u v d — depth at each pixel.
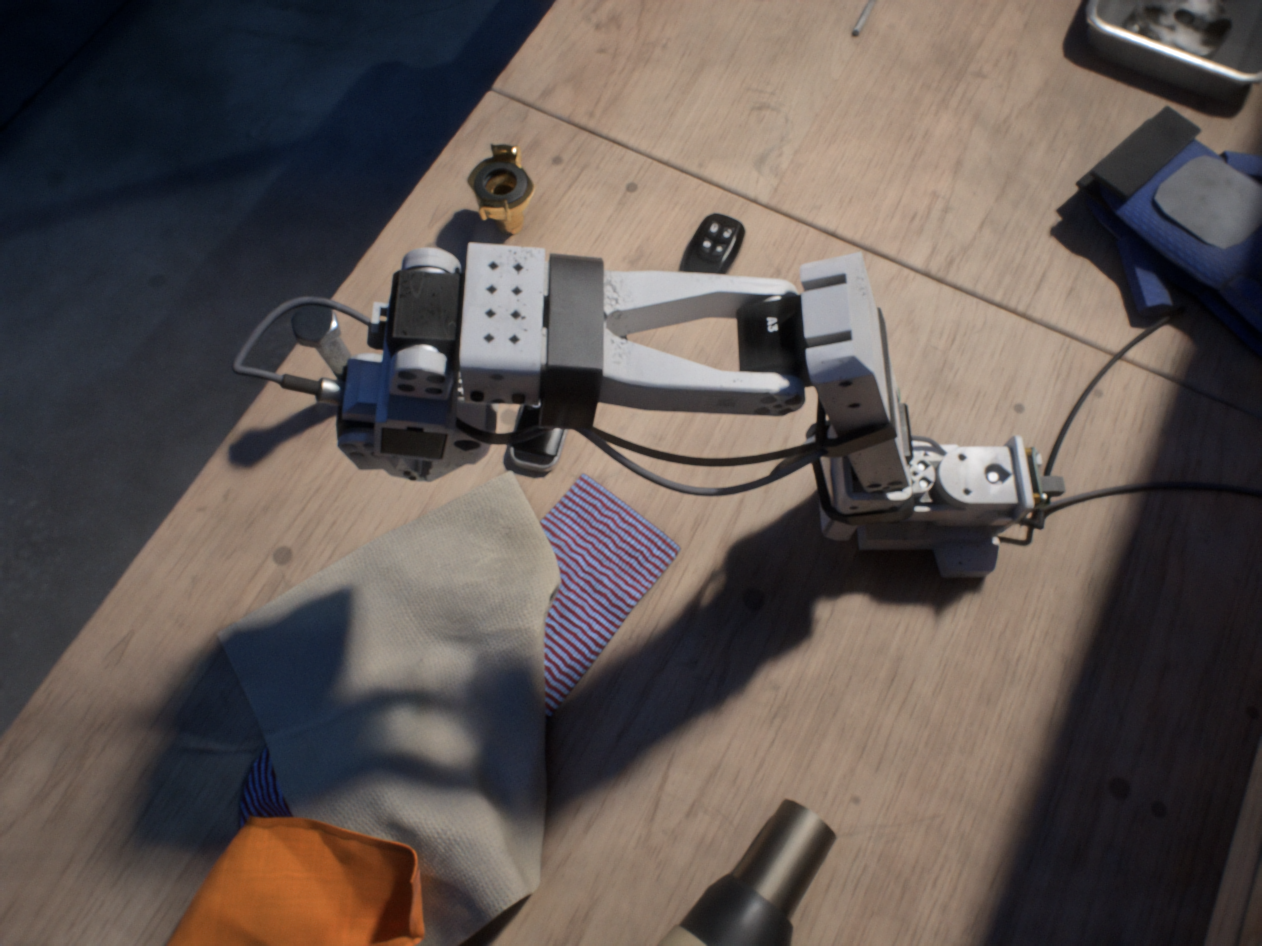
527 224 0.643
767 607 0.543
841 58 0.699
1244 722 0.520
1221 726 0.519
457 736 0.506
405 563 0.548
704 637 0.537
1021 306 0.619
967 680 0.528
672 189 0.654
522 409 0.581
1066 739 0.516
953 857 0.494
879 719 0.520
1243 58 0.695
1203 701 0.524
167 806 0.503
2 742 0.515
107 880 0.489
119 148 1.780
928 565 0.553
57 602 1.453
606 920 0.482
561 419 0.341
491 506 0.561
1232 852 0.308
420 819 0.464
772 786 0.507
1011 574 0.551
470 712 0.511
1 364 1.607
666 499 0.568
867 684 0.527
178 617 0.541
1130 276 0.615
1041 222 0.644
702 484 0.572
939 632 0.538
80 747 0.514
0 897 0.486
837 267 0.335
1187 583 0.549
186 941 0.455
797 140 0.670
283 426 0.586
